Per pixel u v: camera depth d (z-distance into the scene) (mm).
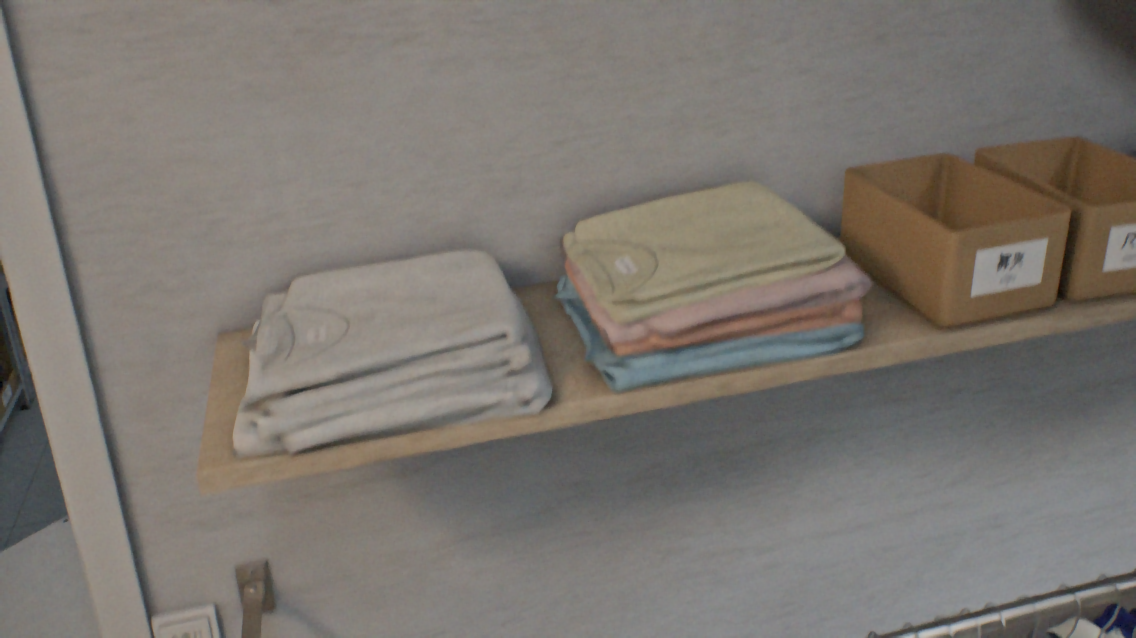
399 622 1451
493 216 1263
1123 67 148
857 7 1294
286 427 973
